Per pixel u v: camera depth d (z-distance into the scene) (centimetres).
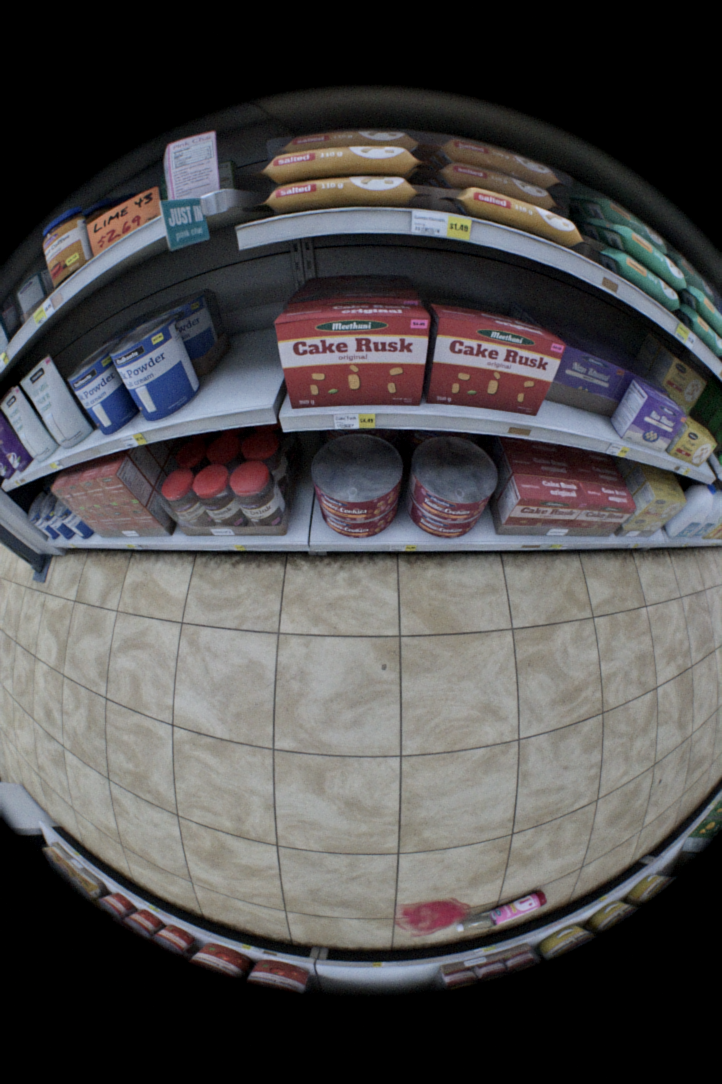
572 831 37.7
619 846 26.6
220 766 53.5
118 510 58.4
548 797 46.3
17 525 57.4
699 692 48.6
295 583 77.9
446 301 51.9
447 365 36.2
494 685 63.9
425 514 64.0
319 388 39.2
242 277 44.3
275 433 66.6
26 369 37.4
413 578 78.2
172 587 76.9
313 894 33.9
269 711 61.9
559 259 16.7
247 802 49.1
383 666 67.6
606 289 17.5
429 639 70.4
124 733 53.6
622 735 50.8
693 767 31.6
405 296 33.5
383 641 70.5
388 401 41.6
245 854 39.9
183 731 57.1
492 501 70.8
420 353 33.9
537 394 38.3
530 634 69.6
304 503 74.1
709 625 60.8
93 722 52.9
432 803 49.9
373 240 38.9
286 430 44.6
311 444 84.2
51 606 70.6
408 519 71.5
